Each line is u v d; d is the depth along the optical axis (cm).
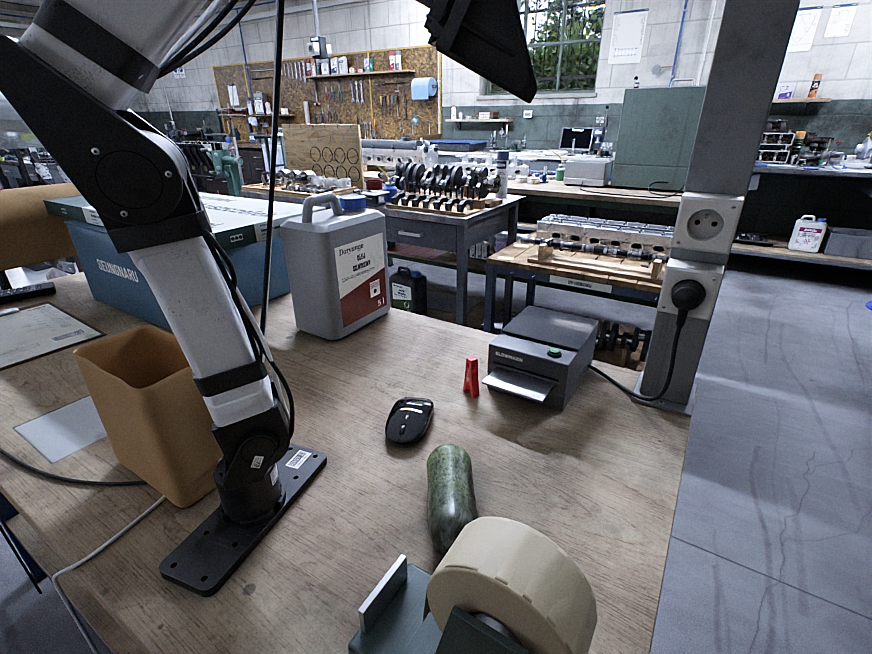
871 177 308.8
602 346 203.8
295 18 598.2
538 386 65.5
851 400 212.7
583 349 70.6
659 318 65.3
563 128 461.3
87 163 29.6
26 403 70.7
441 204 205.0
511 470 56.7
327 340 89.8
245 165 671.4
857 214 370.6
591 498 52.5
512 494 53.1
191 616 40.4
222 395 41.5
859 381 227.6
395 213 213.1
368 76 568.6
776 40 48.0
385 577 38.5
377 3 528.3
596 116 412.8
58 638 118.1
